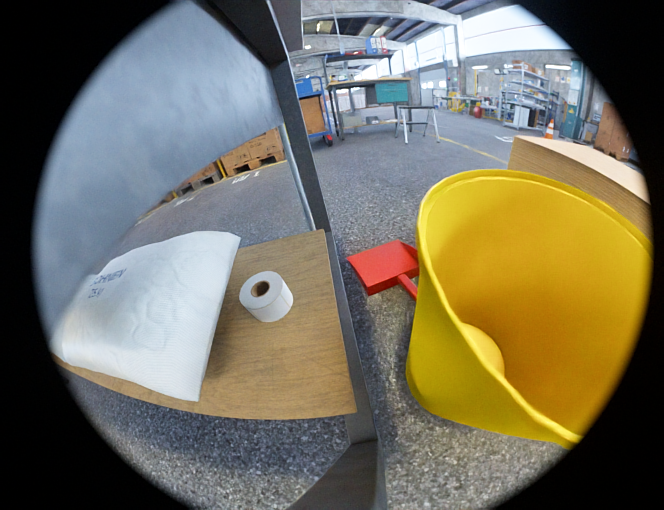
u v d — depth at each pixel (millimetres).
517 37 3585
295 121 385
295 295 423
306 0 4836
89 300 235
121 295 232
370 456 126
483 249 307
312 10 5365
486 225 275
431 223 200
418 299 198
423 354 182
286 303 382
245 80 152
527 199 222
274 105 304
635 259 79
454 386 118
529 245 258
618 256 108
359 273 629
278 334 353
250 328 370
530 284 282
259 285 393
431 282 109
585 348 135
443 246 272
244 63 148
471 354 74
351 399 246
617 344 79
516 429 64
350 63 18463
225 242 459
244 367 303
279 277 390
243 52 143
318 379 278
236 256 571
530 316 289
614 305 105
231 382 280
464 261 326
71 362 179
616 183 191
